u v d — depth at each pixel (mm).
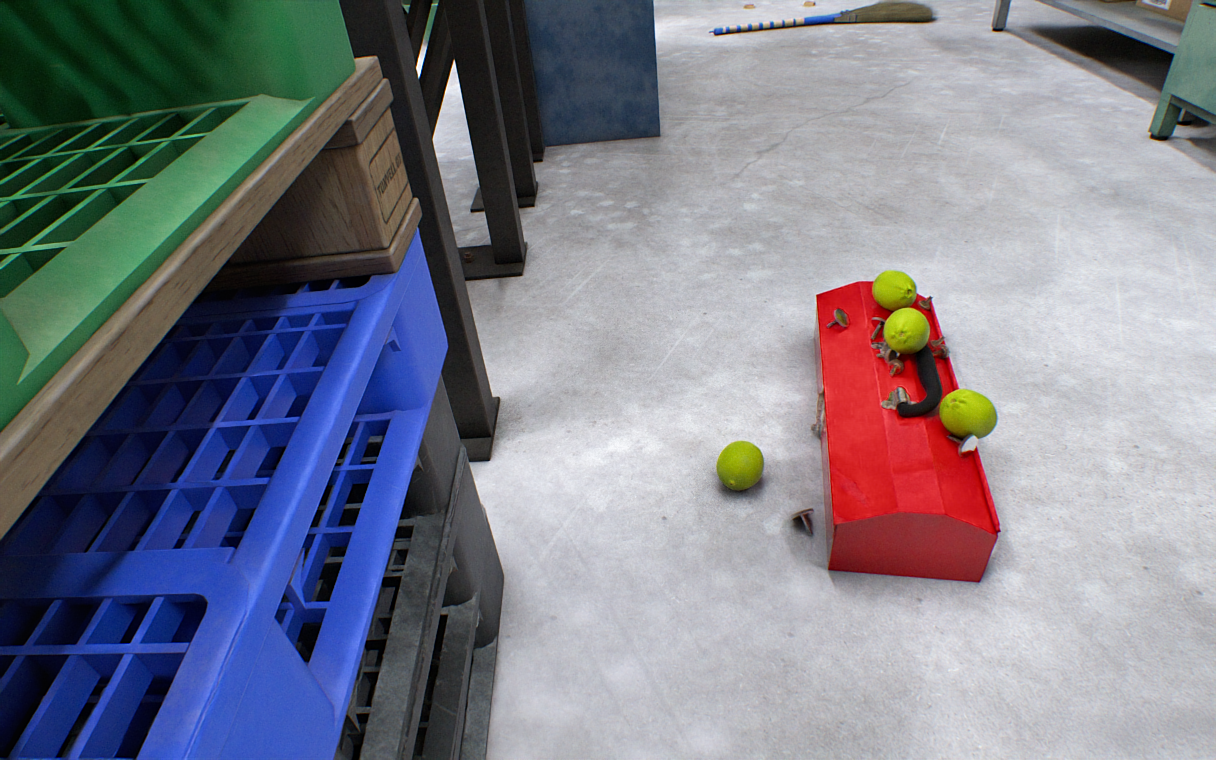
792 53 2669
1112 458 930
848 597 809
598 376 1186
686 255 1482
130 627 351
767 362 1171
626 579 862
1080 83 2140
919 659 740
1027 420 1004
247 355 488
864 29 2884
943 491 775
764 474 975
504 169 1379
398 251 529
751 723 706
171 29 366
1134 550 814
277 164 353
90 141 379
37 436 194
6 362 194
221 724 269
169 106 391
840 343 1031
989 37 2643
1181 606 750
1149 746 642
